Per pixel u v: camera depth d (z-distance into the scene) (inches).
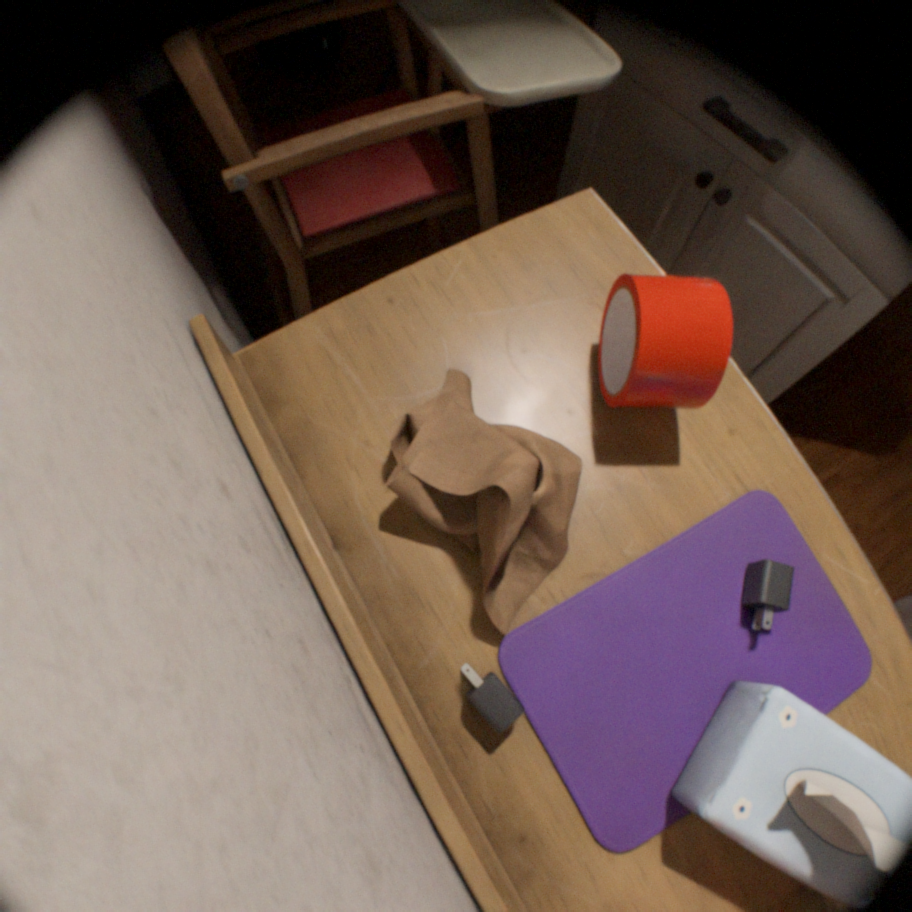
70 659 3.30
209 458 9.87
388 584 15.11
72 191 8.80
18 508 3.51
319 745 7.41
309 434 16.24
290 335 17.05
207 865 3.51
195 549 6.73
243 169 19.93
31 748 2.58
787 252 32.58
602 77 20.58
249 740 5.35
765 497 15.06
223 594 6.89
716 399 15.97
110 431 5.86
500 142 56.40
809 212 28.97
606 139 38.69
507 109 57.72
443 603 14.92
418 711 14.31
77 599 3.72
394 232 53.86
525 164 55.47
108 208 11.52
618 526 15.21
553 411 16.08
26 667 2.86
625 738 13.78
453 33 22.37
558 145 56.05
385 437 16.11
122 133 22.34
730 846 13.12
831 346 34.24
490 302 17.02
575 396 16.16
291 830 5.11
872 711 13.67
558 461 14.82
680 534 14.93
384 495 15.70
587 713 13.97
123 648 4.01
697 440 15.69
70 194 8.57
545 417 16.04
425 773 11.75
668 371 12.97
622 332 15.60
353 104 30.04
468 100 20.34
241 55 63.03
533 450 14.10
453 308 17.02
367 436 16.14
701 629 14.32
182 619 5.33
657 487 15.42
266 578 9.43
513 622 14.73
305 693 8.09
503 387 16.32
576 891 13.09
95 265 8.33
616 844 13.18
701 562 14.72
